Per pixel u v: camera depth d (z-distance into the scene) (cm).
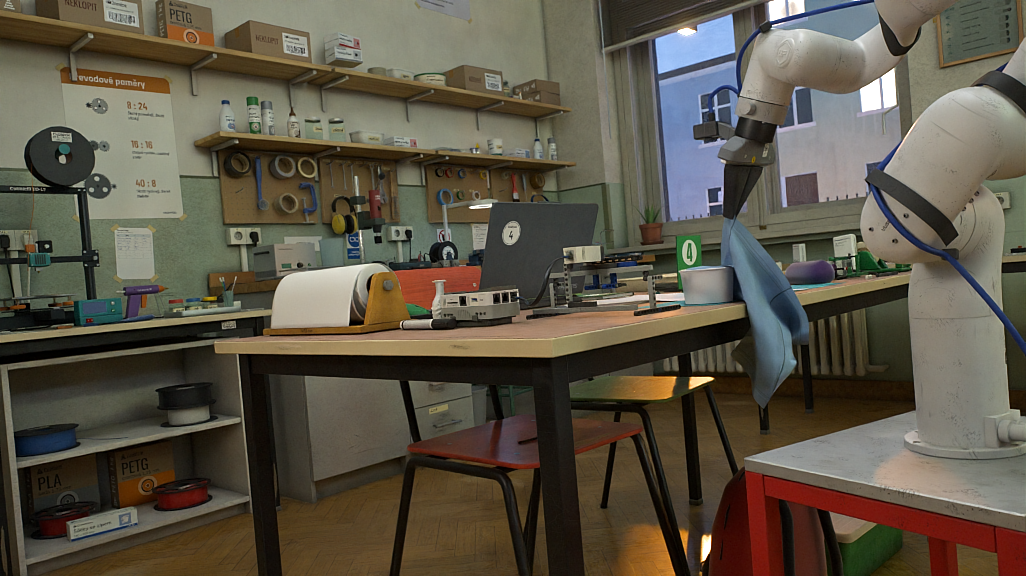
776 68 107.7
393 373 108.9
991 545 68.6
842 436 99.1
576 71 496.1
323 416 292.3
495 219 149.2
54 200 291.2
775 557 91.3
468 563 214.4
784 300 123.4
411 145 397.4
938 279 87.2
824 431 336.2
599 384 228.5
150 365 302.9
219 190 339.6
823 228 392.0
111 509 279.5
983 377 84.5
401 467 325.3
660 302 144.0
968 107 75.3
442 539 236.4
